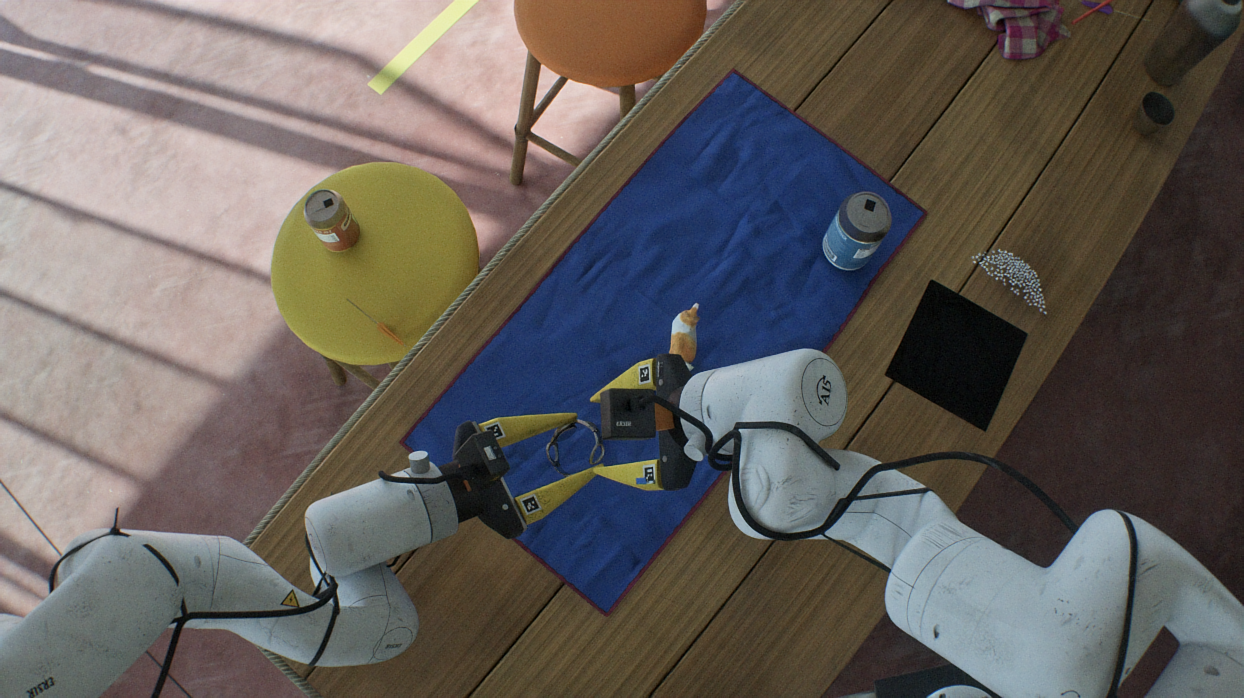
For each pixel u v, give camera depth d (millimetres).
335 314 1497
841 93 1318
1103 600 526
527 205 2265
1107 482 2091
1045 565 2041
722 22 1363
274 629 802
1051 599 544
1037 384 1206
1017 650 539
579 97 2344
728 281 1240
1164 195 2292
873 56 1335
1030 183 1284
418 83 2355
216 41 2396
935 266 1249
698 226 1260
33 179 2290
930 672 1083
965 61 1336
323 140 2312
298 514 1157
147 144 2314
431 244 1529
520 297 1233
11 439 2102
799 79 1323
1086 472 2098
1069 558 562
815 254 1250
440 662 1111
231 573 789
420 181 1561
